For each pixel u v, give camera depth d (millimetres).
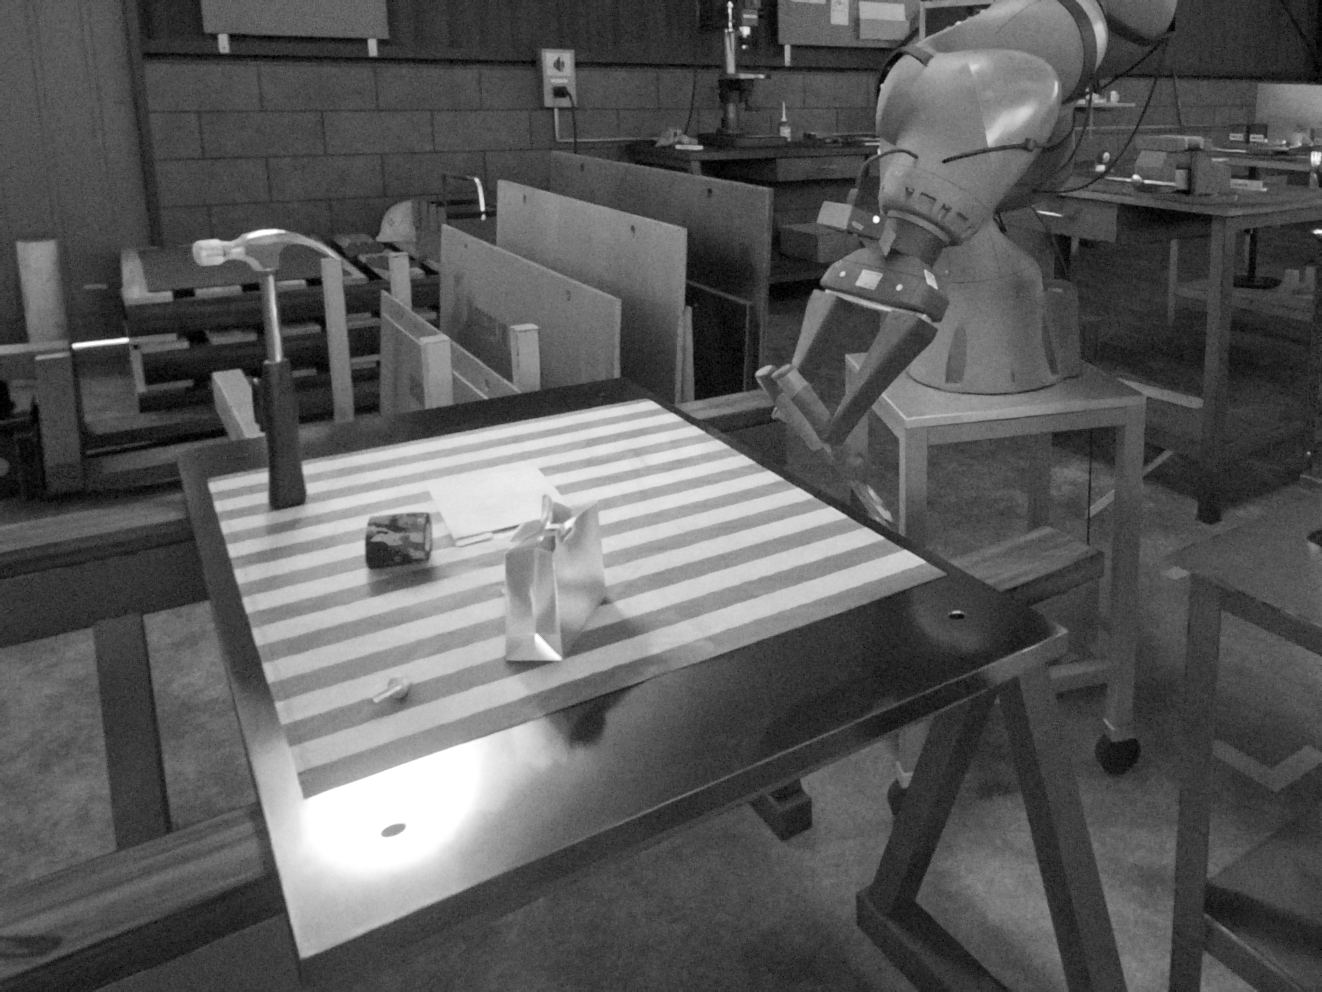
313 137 4475
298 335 3422
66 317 3918
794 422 942
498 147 4940
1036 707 1107
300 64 4411
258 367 3363
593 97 5182
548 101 4967
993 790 1670
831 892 1456
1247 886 1238
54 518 1212
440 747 774
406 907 626
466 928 768
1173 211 2963
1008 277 1615
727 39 5272
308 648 904
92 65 4155
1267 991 1135
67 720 1816
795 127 5899
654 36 5443
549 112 5062
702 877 1480
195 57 4279
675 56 5428
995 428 1535
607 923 1397
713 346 2378
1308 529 1231
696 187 2466
